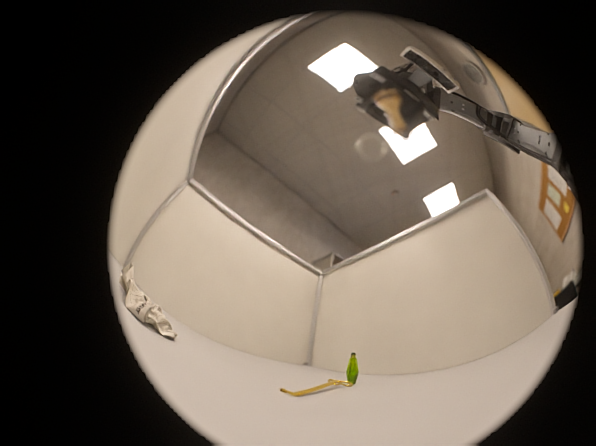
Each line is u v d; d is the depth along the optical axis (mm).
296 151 1710
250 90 891
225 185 1275
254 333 535
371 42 441
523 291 217
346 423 69
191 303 359
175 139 171
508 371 55
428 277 528
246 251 681
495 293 304
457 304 392
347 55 650
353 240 2971
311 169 1924
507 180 1135
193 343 164
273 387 147
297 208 2116
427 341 394
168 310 249
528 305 180
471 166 1542
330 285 915
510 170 942
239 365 204
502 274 309
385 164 1809
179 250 379
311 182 2084
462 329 333
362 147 1657
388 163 1793
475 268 401
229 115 1101
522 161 598
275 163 1828
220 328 422
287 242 1741
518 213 1171
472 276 398
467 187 1827
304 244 1948
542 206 530
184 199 435
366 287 720
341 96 1139
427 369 329
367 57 664
